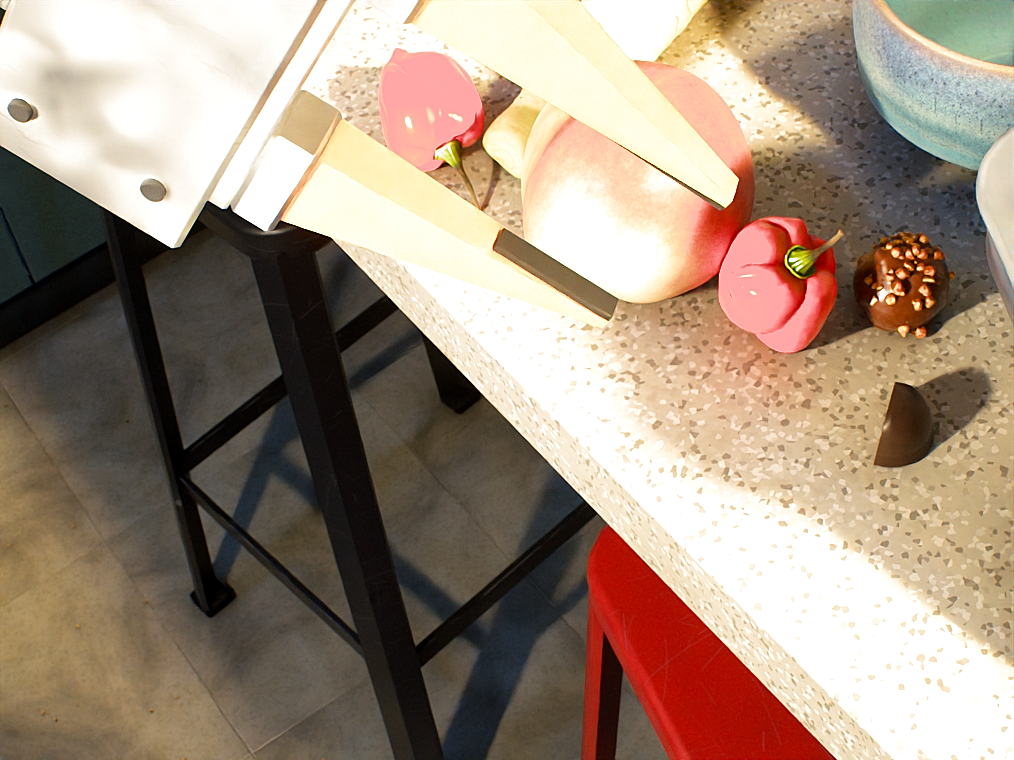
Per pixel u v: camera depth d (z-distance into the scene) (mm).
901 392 539
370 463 1746
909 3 644
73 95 367
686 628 829
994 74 552
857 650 503
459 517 1689
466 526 1681
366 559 1244
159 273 1963
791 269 549
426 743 1399
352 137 394
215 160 369
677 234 552
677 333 590
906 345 574
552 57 345
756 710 795
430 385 1802
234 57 344
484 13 340
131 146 374
